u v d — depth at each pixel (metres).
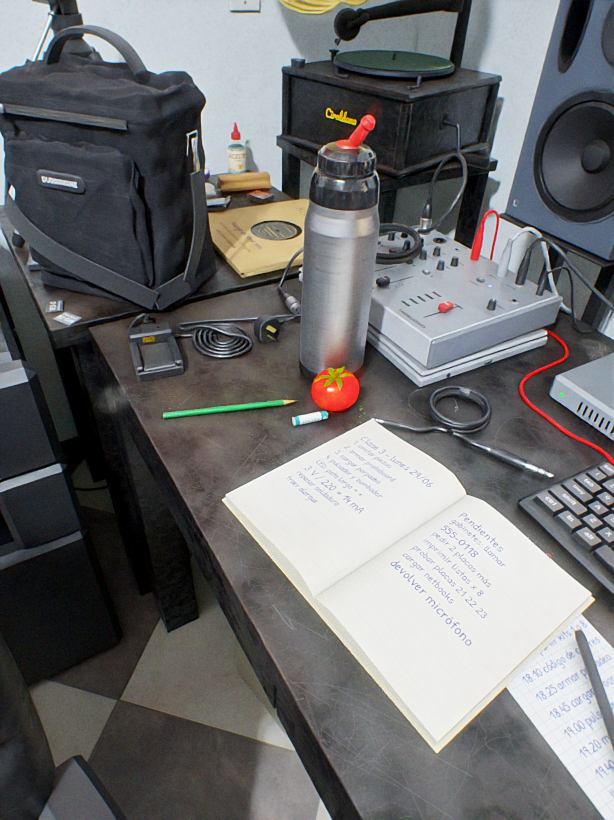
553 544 0.568
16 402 0.783
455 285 0.827
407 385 0.760
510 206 0.958
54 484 0.896
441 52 1.422
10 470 0.840
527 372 0.793
